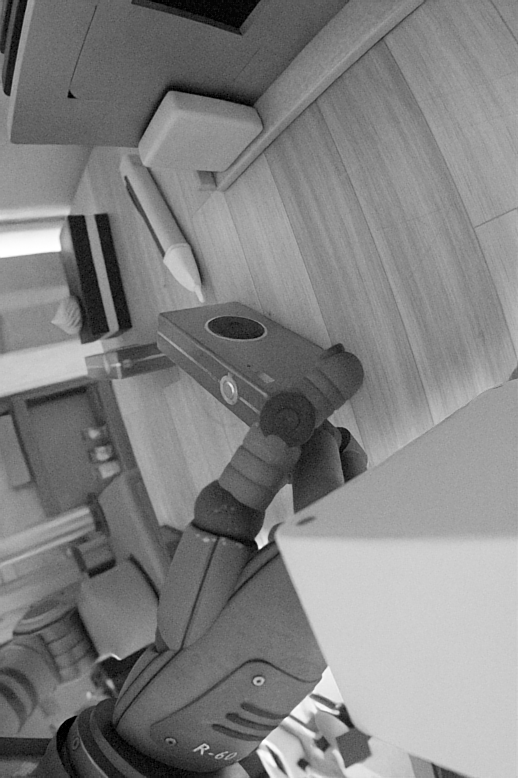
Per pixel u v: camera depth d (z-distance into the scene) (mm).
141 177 271
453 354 145
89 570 688
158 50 125
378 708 55
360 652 55
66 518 645
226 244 234
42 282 3196
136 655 3888
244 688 81
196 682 82
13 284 3041
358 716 59
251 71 152
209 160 188
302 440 98
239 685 81
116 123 158
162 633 92
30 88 119
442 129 123
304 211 182
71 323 349
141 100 149
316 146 166
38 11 90
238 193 214
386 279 159
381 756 214
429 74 119
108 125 157
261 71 153
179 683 83
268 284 215
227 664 82
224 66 144
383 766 215
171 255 254
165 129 154
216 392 178
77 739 80
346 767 53
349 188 160
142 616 508
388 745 205
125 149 307
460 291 137
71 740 82
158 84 143
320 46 139
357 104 145
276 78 161
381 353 171
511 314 125
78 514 658
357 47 129
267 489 99
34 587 629
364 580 50
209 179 211
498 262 123
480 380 139
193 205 250
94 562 700
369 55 133
